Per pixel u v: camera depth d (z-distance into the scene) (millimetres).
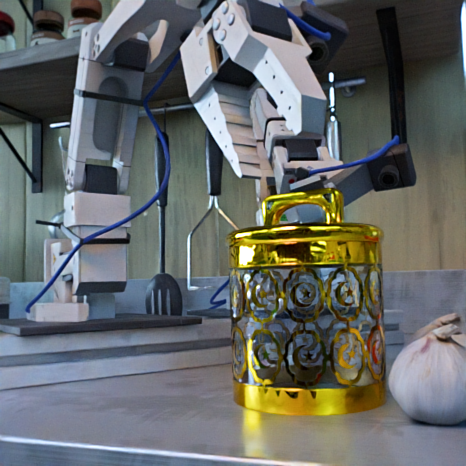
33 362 436
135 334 478
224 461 243
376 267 338
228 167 933
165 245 964
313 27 368
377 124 852
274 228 324
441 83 823
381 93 853
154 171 982
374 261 336
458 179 806
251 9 296
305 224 320
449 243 804
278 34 302
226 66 316
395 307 801
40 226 1063
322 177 502
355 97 867
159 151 904
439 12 684
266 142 569
